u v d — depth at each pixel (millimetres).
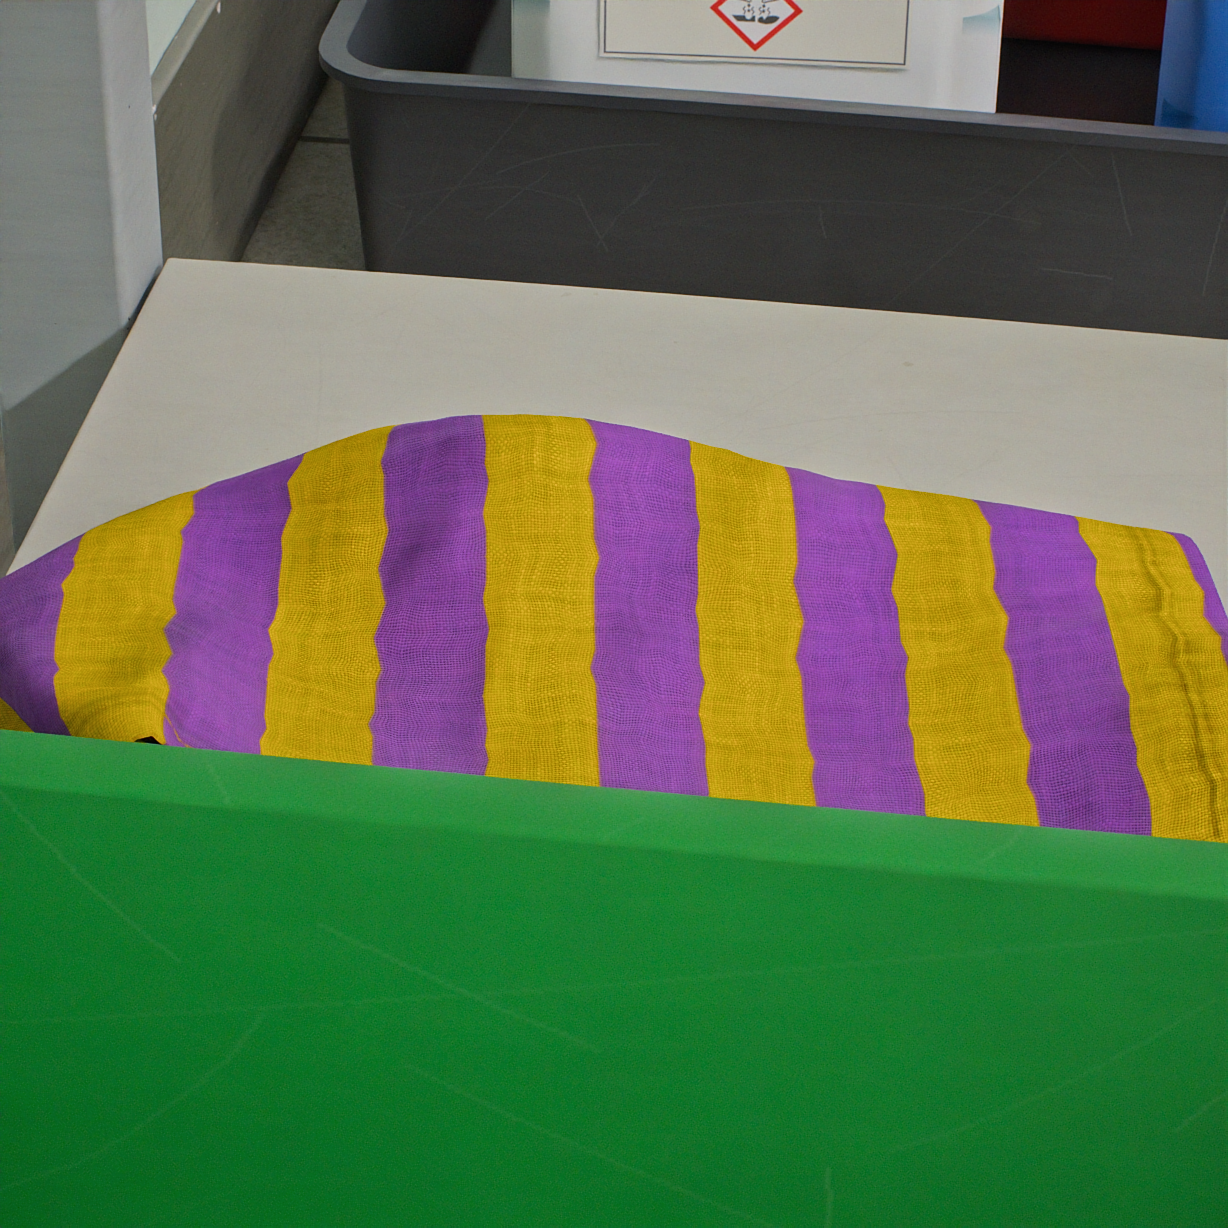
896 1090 329
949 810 507
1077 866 315
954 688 523
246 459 599
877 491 549
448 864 322
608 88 942
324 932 329
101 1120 347
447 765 495
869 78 959
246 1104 343
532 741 501
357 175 985
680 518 530
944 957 319
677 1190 341
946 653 528
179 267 659
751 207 962
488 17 1186
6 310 647
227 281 655
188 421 610
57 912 332
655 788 498
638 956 325
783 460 600
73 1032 341
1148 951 316
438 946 327
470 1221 347
